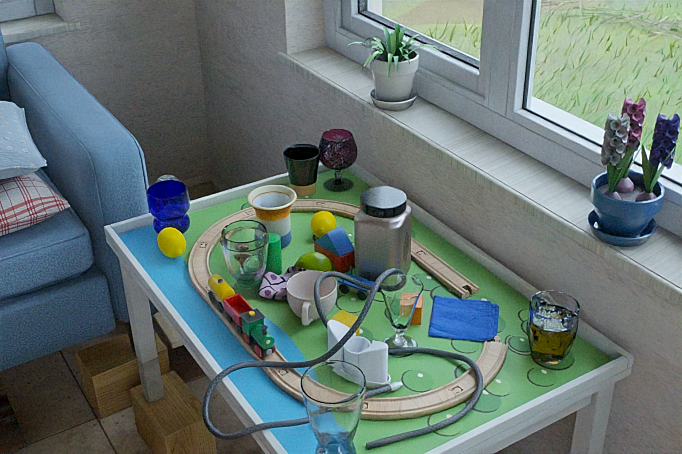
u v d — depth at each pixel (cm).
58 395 229.3
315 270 165.9
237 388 143.6
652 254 144.3
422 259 173.5
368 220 160.8
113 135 190.8
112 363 218.1
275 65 236.8
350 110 208.9
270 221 175.2
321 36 232.1
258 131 259.6
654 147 138.6
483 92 184.5
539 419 138.0
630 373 147.1
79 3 254.8
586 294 155.6
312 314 155.5
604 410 150.9
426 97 200.5
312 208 191.6
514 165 172.5
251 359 149.8
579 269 155.2
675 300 136.3
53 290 195.7
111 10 260.6
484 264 172.3
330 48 232.4
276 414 138.2
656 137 137.8
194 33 278.0
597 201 144.7
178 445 199.3
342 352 143.2
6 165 177.7
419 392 141.9
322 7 228.4
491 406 138.8
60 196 208.0
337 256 169.8
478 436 130.9
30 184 187.6
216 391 229.4
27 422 220.9
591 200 146.8
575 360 147.9
